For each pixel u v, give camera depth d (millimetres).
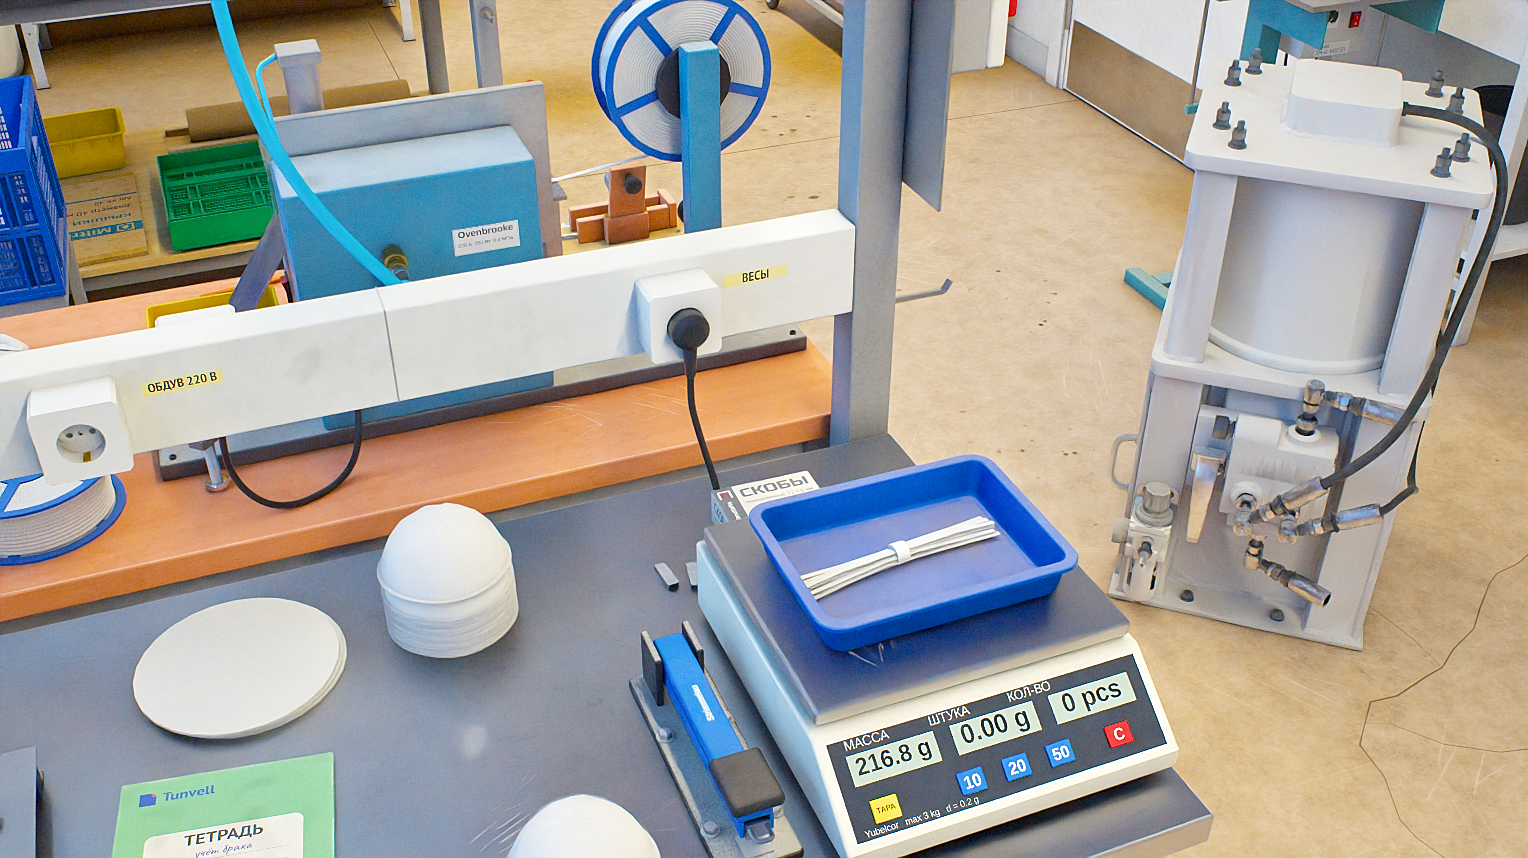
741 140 4342
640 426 1645
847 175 1477
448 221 1522
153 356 1273
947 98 1354
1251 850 2123
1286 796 2209
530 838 1099
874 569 1250
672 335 1394
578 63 4898
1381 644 2495
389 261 1489
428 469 1574
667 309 1395
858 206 1470
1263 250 2238
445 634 1312
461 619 1304
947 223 3873
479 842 1149
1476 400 3150
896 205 1486
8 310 2659
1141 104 4318
